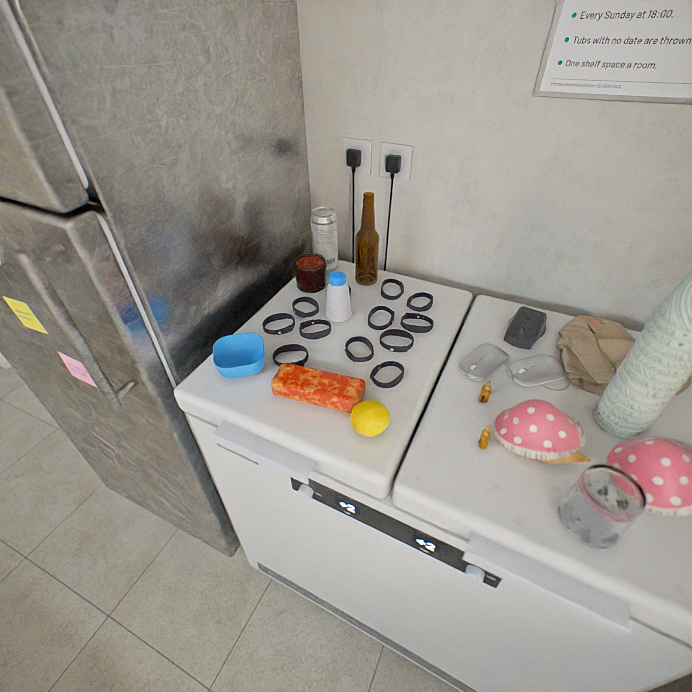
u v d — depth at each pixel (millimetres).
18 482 1652
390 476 660
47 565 1419
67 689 1179
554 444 617
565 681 786
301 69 956
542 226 985
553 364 801
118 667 1210
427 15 844
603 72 774
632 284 976
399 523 703
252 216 944
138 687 1176
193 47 685
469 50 847
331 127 1071
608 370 788
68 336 675
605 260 970
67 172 565
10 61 481
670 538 579
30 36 493
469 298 1014
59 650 1244
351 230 1233
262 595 1334
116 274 674
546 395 772
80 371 922
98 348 803
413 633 1027
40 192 564
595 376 789
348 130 1055
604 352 840
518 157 921
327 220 988
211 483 1121
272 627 1270
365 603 1059
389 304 994
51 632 1278
